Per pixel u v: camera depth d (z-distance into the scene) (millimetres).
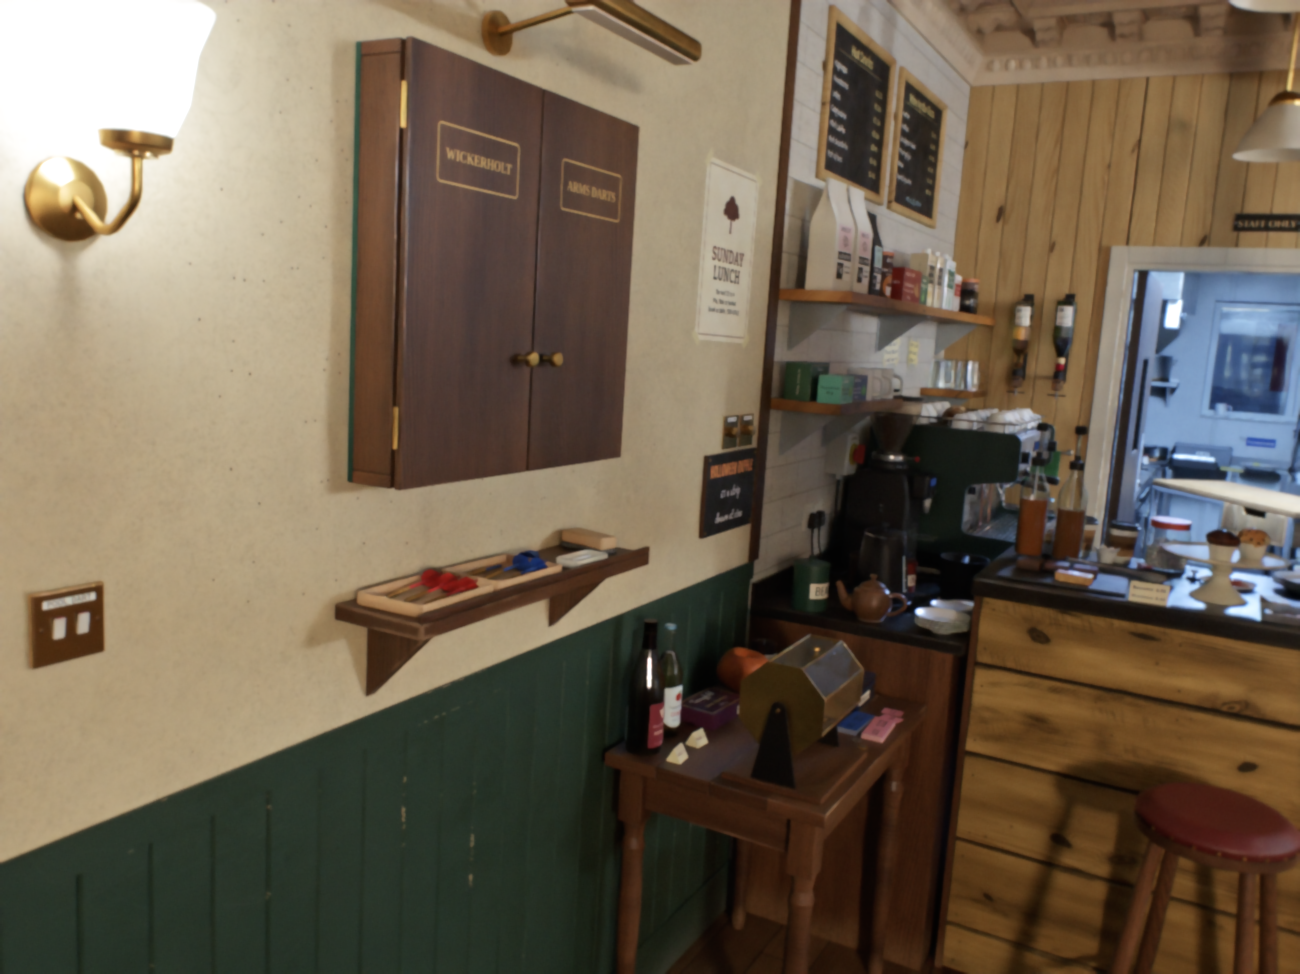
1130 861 2601
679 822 2752
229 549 1385
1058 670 2639
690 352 2473
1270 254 3936
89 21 1001
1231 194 3992
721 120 2466
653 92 2182
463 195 1545
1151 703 2541
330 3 1420
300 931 1587
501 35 1712
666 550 2491
